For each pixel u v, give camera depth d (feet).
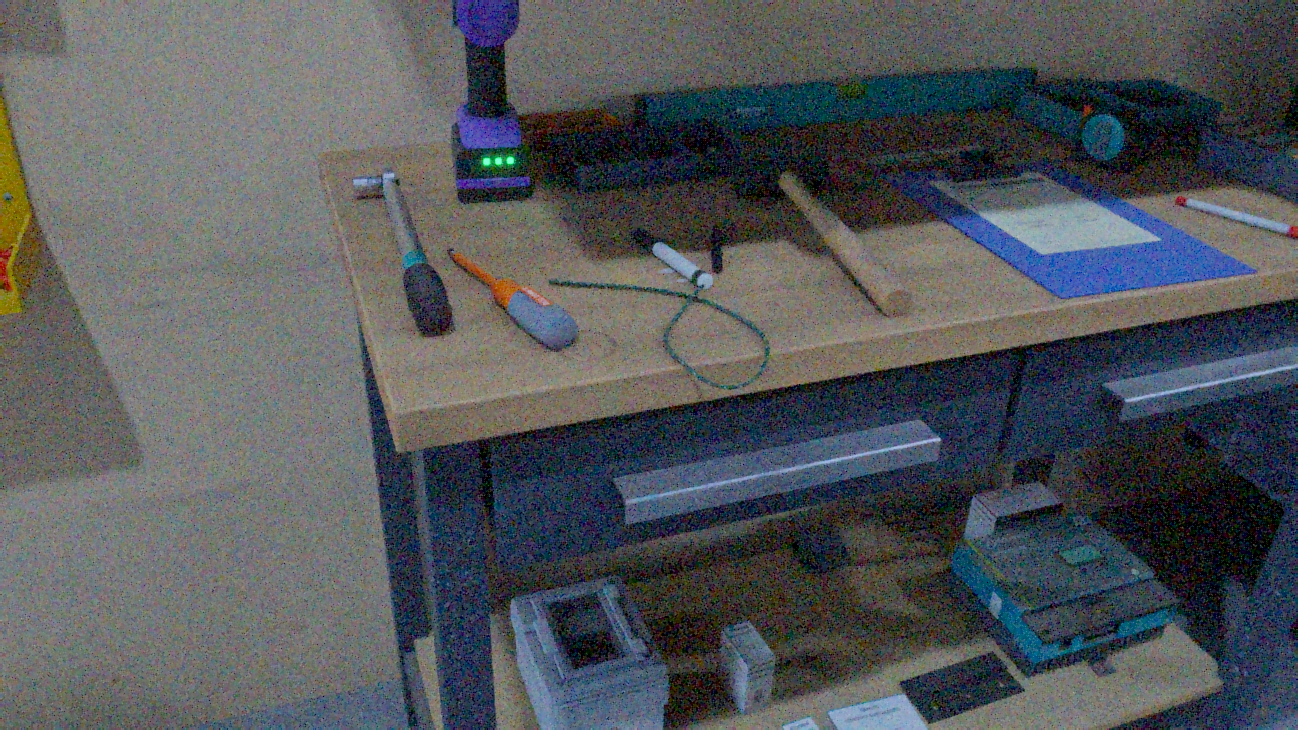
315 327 4.523
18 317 4.070
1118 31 5.257
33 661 4.806
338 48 4.020
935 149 4.252
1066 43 5.182
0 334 4.075
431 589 2.989
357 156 4.013
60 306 4.107
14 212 3.863
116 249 4.081
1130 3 5.202
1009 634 5.008
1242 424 5.751
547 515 2.872
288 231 4.286
